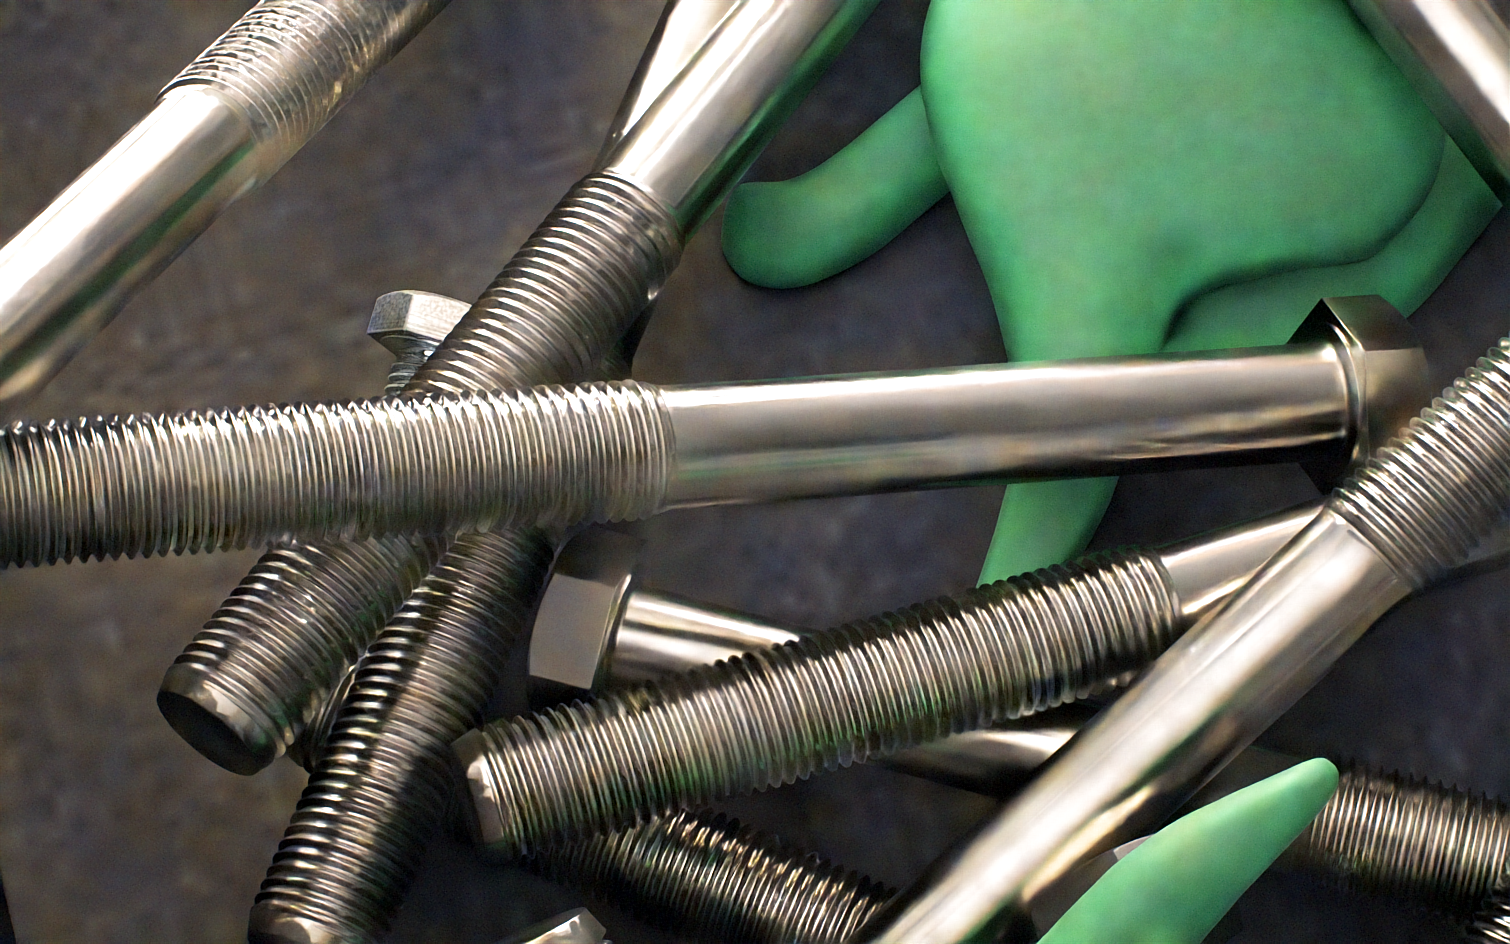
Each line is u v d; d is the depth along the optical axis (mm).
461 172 426
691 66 397
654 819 385
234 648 360
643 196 387
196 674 359
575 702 369
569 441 361
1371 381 384
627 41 430
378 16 396
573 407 363
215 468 351
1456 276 415
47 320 346
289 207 426
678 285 420
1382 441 385
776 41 398
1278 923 392
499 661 384
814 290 419
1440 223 407
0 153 430
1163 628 376
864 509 410
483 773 363
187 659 361
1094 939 348
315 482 354
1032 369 379
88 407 419
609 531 396
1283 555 370
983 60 400
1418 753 397
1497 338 413
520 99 429
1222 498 408
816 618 406
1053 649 373
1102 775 367
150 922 399
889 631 372
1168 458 383
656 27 413
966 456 375
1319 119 396
